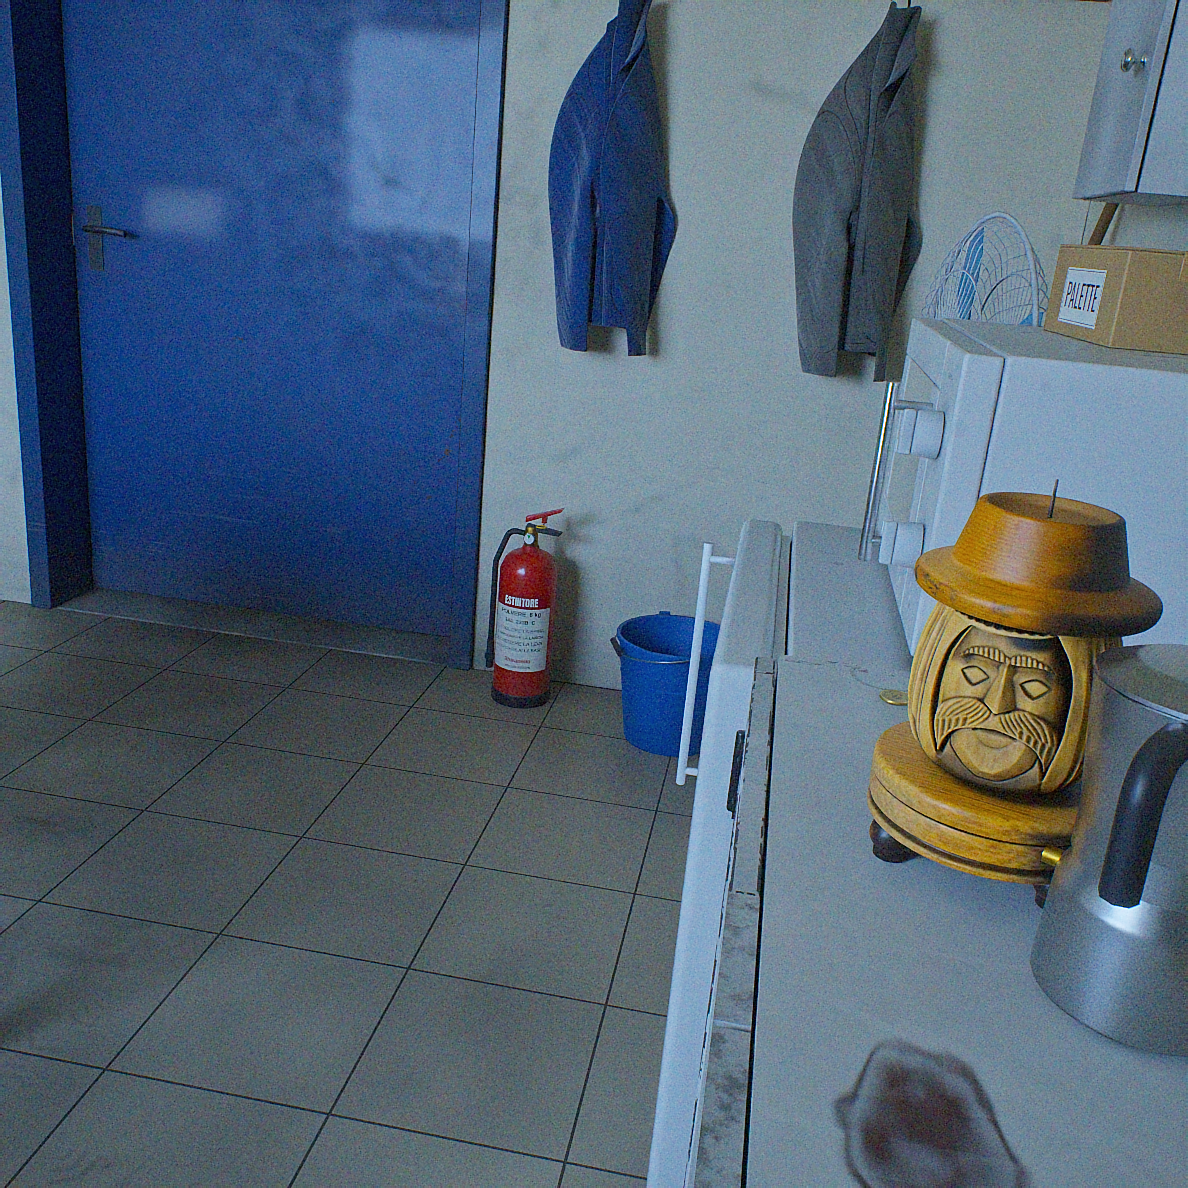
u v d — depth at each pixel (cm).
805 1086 44.3
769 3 253.3
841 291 253.6
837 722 78.3
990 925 56.3
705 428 282.8
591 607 301.6
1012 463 90.4
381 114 291.0
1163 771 40.6
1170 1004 47.0
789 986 50.0
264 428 321.1
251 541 331.9
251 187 302.0
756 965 55.3
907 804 57.7
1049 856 52.6
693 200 267.8
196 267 310.8
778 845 61.5
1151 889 46.5
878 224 247.1
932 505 95.1
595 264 267.1
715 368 278.2
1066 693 55.0
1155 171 169.6
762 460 282.8
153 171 305.1
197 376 319.9
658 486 289.1
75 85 301.9
